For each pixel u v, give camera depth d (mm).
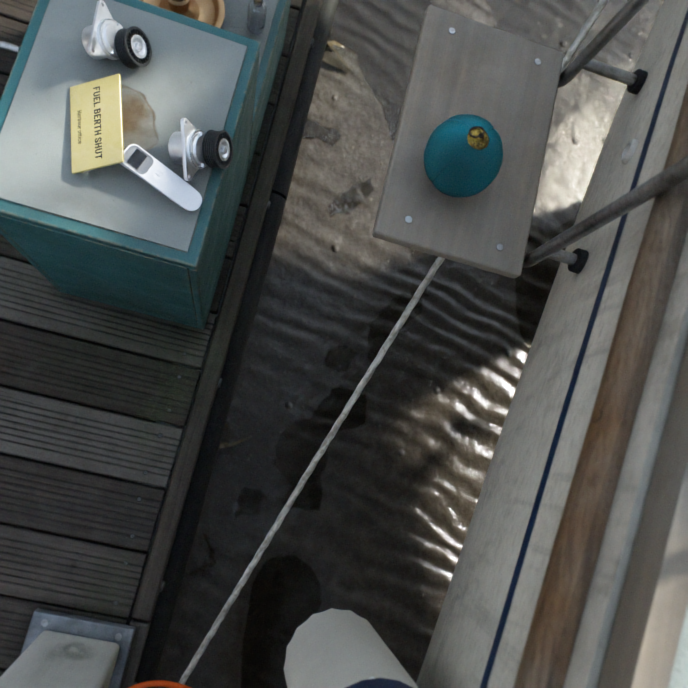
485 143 774
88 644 1395
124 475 1543
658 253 618
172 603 1591
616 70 906
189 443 1584
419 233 849
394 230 843
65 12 1073
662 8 1033
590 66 901
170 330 1616
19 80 1045
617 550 530
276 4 1483
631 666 473
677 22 866
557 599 546
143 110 1074
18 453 1504
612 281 728
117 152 1006
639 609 488
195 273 1098
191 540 1627
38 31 1060
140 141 1066
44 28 1062
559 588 549
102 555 1507
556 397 753
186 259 1055
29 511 1490
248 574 1252
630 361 592
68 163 1037
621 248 740
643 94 884
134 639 1494
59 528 1498
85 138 1026
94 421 1548
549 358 837
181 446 1582
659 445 546
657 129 777
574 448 658
